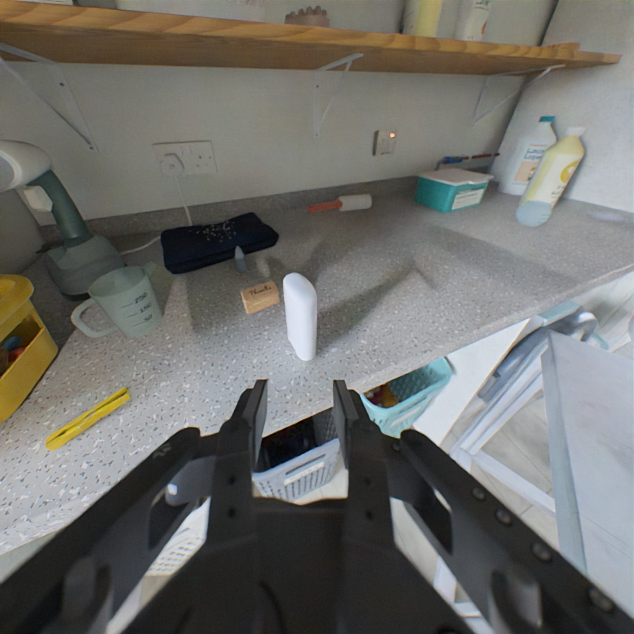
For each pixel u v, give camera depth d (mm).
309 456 524
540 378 541
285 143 709
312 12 389
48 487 211
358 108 736
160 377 298
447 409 772
